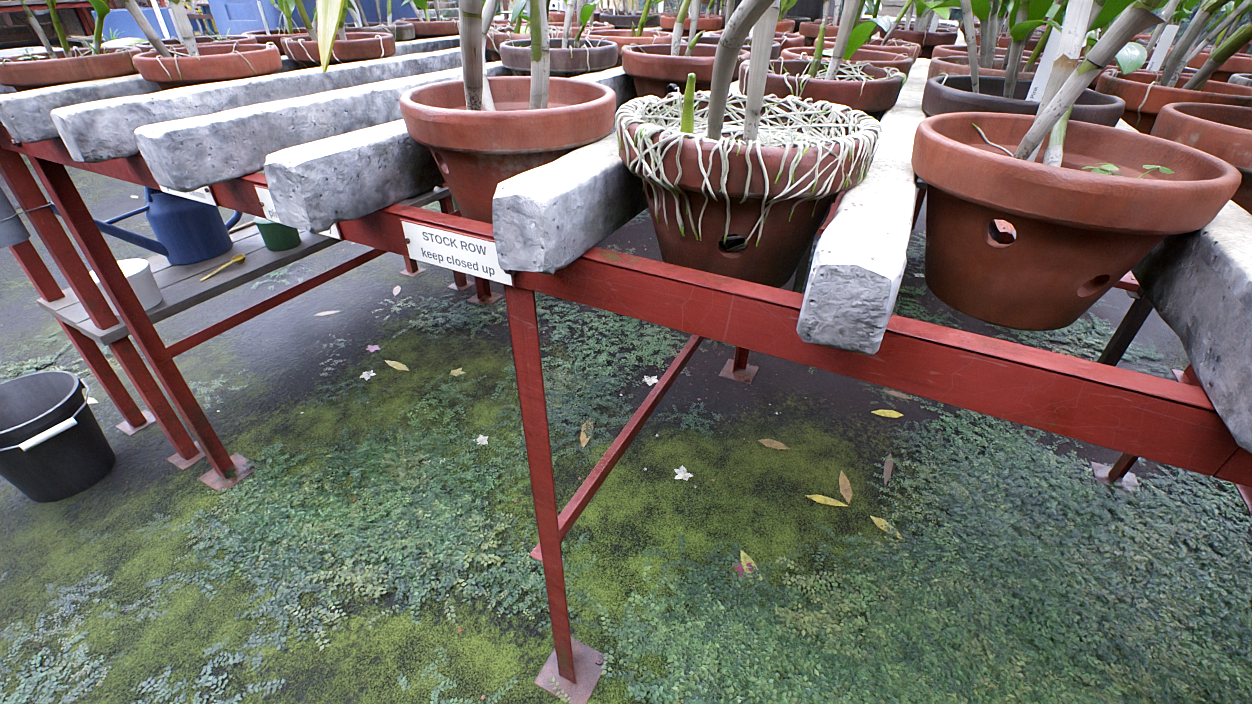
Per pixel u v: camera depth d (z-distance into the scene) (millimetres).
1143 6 279
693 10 771
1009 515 1089
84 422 1090
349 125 612
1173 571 976
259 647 859
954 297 376
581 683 826
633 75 711
